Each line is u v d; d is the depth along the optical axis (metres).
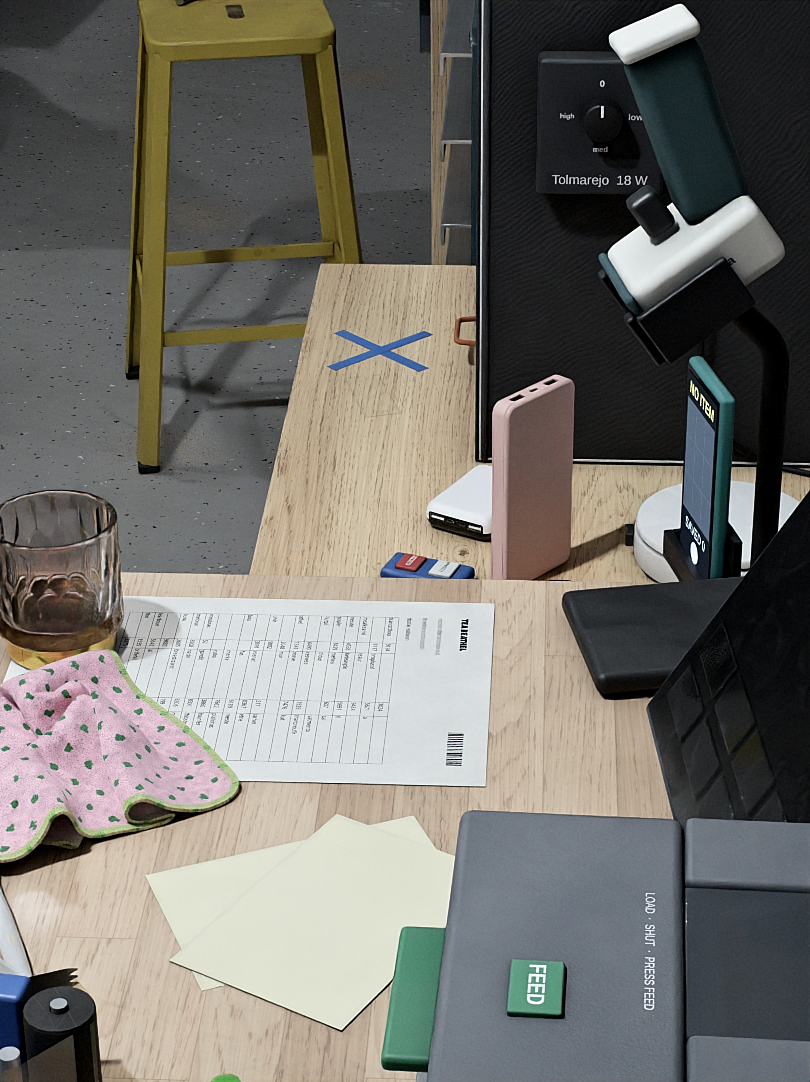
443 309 2.425
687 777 1.352
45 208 4.813
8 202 4.844
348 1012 1.254
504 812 1.125
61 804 1.366
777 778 1.260
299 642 1.575
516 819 1.119
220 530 3.650
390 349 2.341
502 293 2.059
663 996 1.009
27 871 1.364
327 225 4.045
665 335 1.415
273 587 1.639
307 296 4.419
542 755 1.460
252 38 3.580
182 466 3.834
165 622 1.598
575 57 1.941
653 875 1.081
